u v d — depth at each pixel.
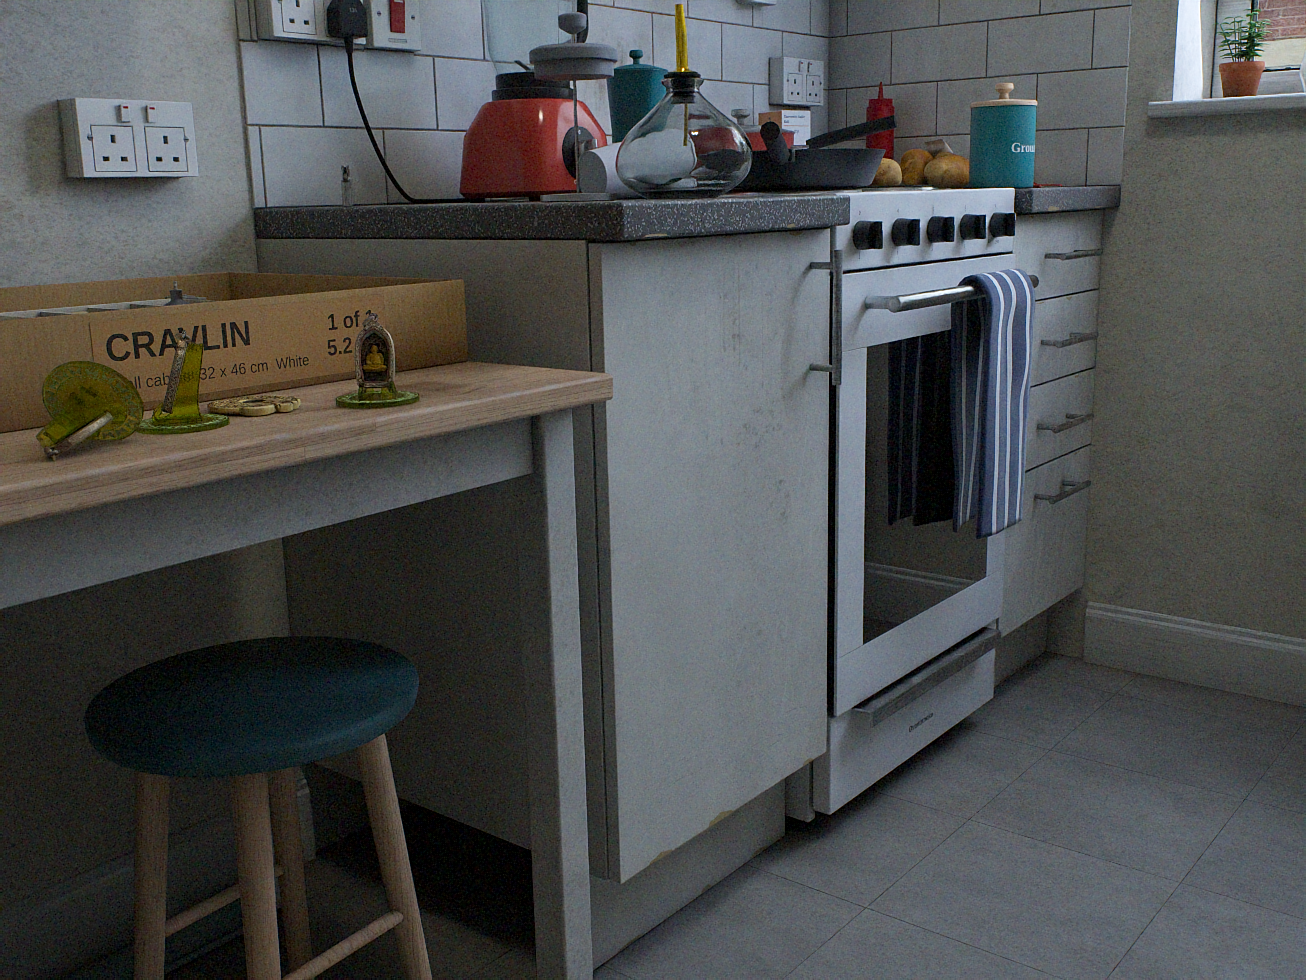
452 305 1.339
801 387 1.655
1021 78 2.435
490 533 1.509
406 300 1.291
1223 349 2.305
